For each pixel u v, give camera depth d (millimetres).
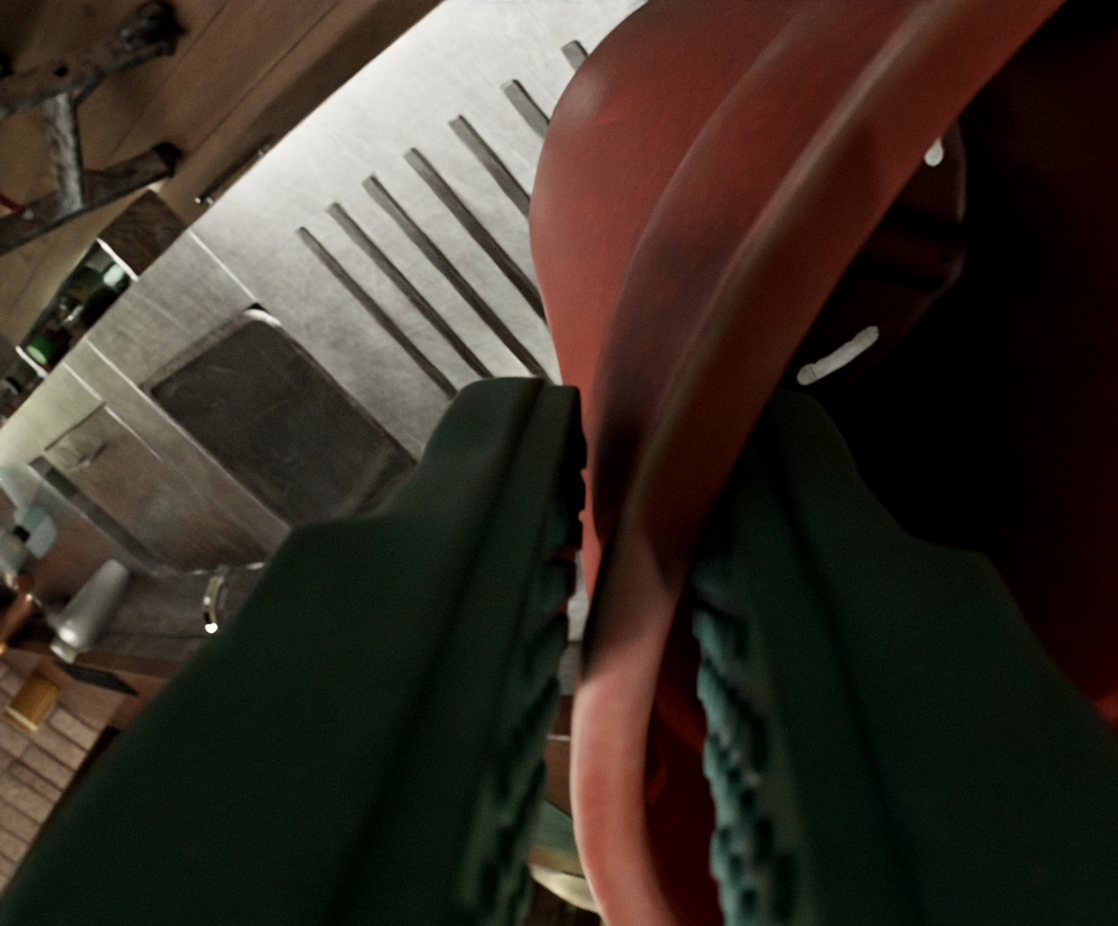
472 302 645
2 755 3158
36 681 2715
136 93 1957
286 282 724
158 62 1848
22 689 2695
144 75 1898
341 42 1624
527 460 60
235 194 662
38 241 2703
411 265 646
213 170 2069
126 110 2019
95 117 2087
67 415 1194
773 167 62
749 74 78
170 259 770
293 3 1589
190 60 1807
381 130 555
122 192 1958
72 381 1090
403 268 652
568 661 902
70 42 1900
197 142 2012
